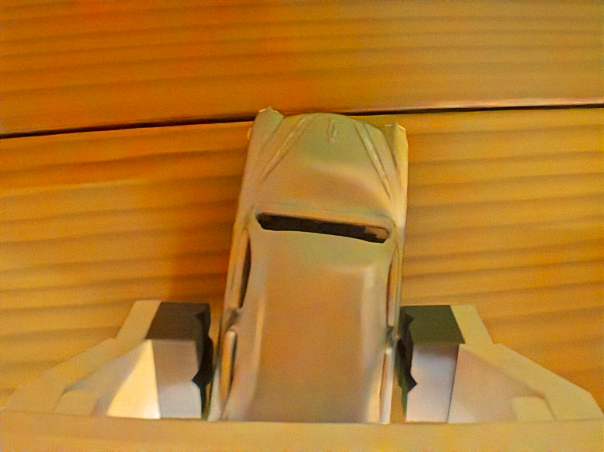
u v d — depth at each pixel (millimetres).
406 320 116
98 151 147
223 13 161
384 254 109
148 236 141
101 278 137
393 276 115
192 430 72
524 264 143
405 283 141
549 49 163
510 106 158
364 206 118
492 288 141
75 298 136
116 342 104
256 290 104
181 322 112
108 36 158
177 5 162
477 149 152
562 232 146
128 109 151
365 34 161
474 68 160
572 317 140
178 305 118
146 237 141
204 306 118
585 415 84
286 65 157
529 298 141
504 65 161
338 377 98
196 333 108
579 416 84
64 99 151
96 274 138
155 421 73
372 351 101
